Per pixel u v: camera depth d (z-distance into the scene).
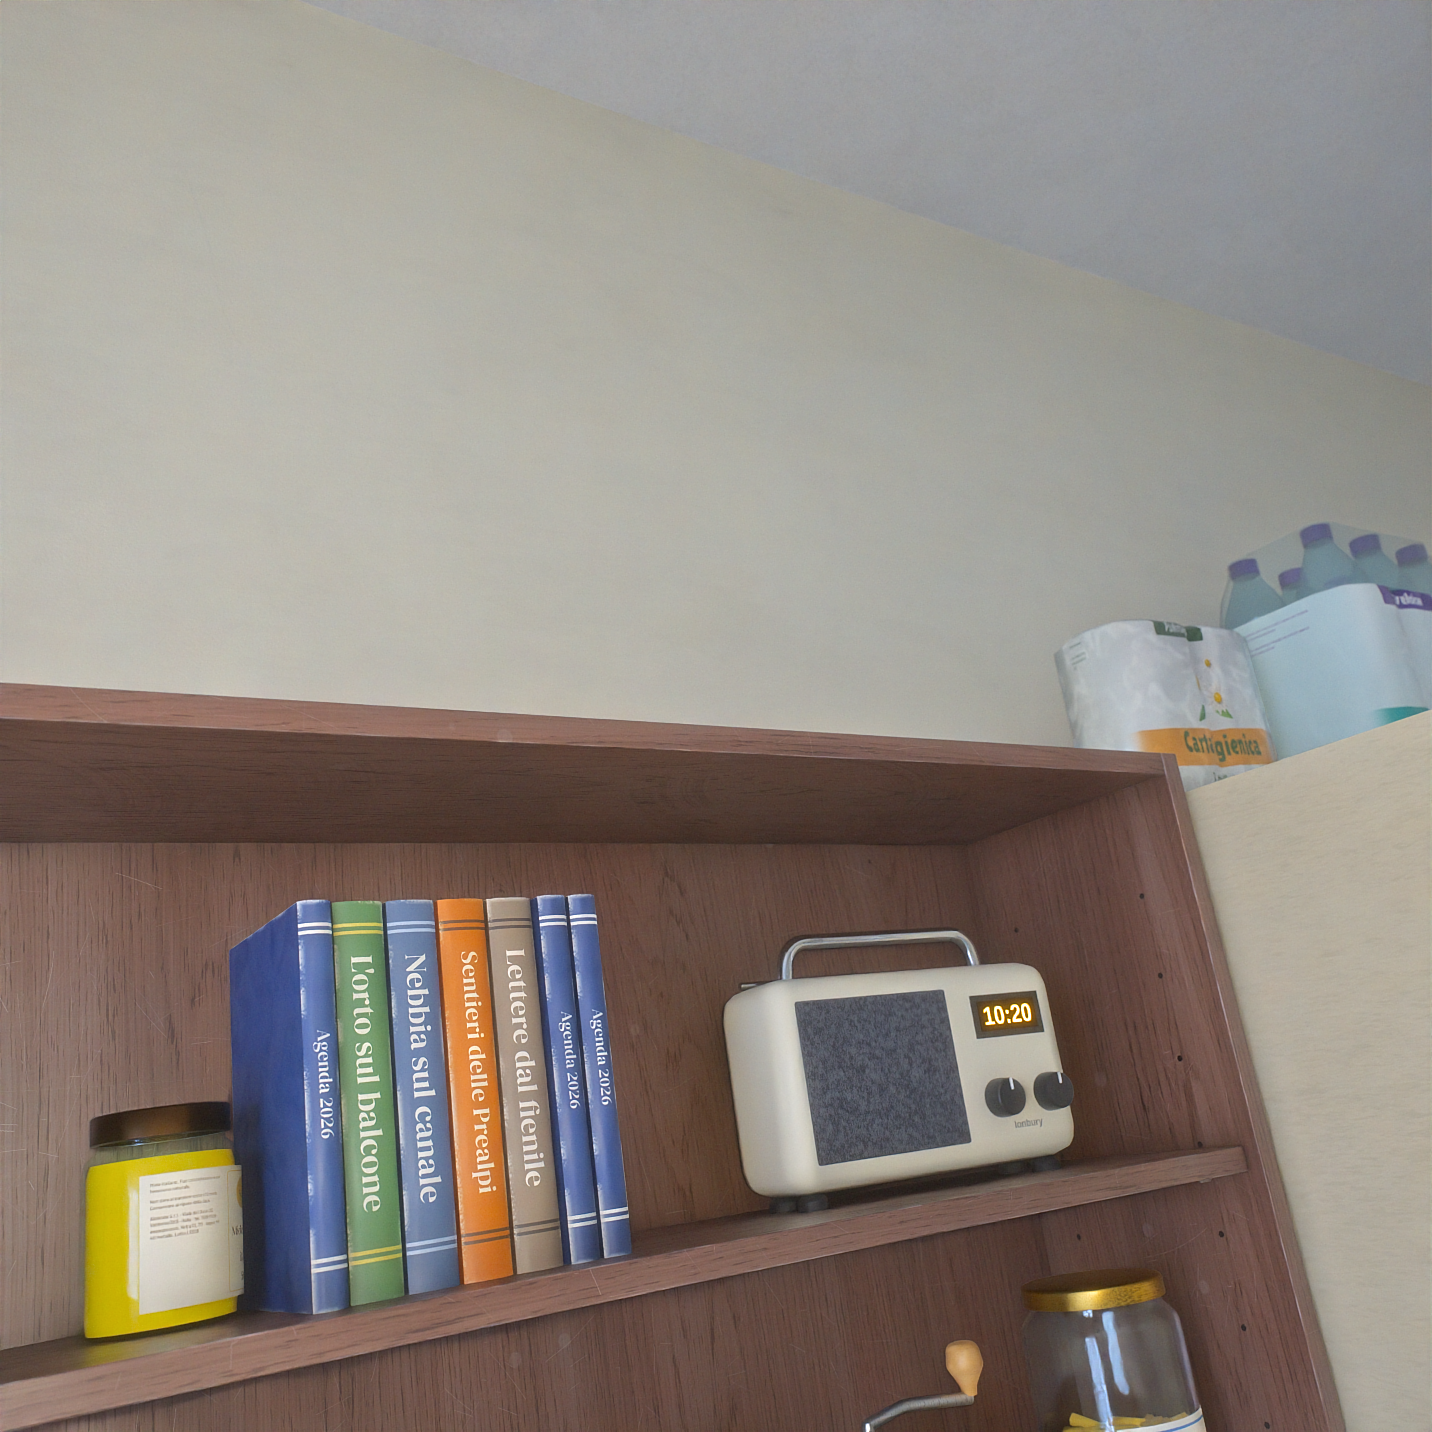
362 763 0.772
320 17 1.209
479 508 1.133
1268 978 1.031
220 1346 0.609
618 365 1.268
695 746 0.841
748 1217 0.948
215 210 1.089
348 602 1.041
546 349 1.228
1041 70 1.402
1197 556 1.686
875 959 1.164
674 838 1.071
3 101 1.021
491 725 0.768
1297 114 1.523
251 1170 0.774
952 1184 1.006
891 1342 1.052
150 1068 0.832
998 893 1.229
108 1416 0.765
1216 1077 1.033
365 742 0.736
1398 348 2.061
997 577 1.467
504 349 1.202
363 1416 0.835
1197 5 1.349
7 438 0.942
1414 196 1.700
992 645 1.427
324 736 0.718
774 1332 1.001
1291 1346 0.973
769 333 1.395
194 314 1.049
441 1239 0.717
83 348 0.992
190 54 1.123
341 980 0.734
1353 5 1.379
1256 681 1.346
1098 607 1.546
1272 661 1.441
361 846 0.948
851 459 1.401
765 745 0.871
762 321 1.395
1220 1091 1.029
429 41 1.262
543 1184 0.757
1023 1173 1.025
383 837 0.943
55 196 1.019
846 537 1.360
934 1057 0.979
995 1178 1.008
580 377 1.239
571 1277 0.704
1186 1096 1.054
